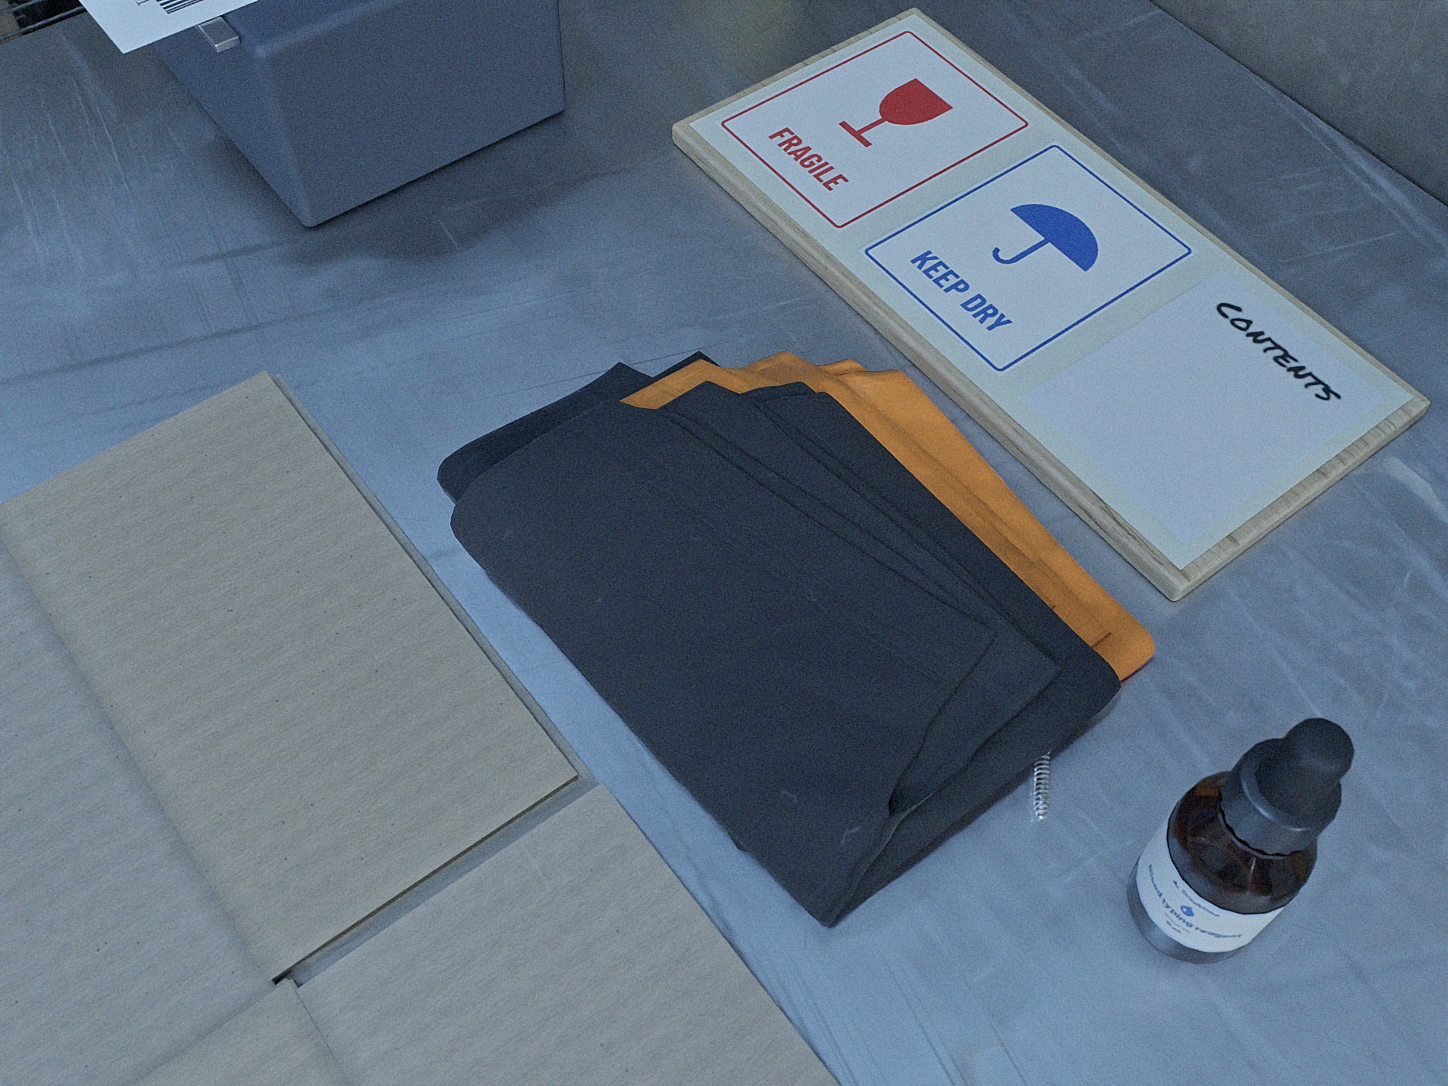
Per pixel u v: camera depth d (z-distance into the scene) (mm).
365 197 504
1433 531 443
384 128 488
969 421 462
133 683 393
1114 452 445
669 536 400
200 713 389
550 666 408
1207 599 427
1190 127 544
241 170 516
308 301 482
